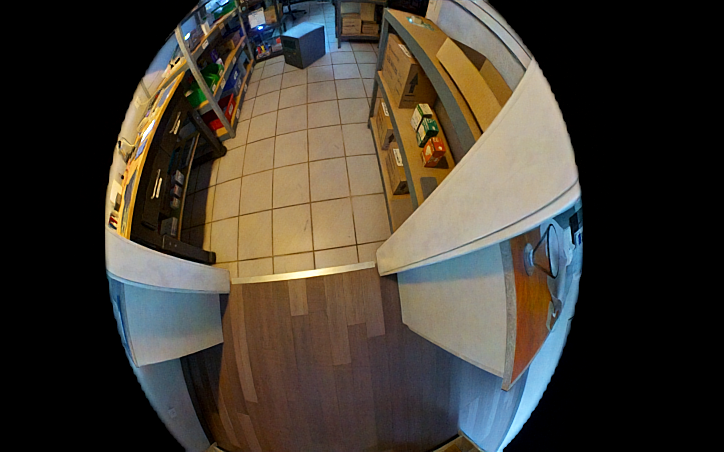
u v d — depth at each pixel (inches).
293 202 48.88
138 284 12.53
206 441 23.84
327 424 35.58
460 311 18.58
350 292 43.92
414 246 21.74
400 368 39.54
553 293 8.95
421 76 24.86
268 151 52.75
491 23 7.09
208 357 38.05
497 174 7.57
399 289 43.64
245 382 37.40
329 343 41.06
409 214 43.56
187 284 26.35
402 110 32.28
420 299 31.14
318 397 37.60
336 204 48.88
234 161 52.14
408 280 37.02
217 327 38.54
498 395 34.01
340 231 47.26
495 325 12.05
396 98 31.77
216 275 37.69
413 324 34.92
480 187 9.34
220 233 46.64
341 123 55.26
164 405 14.12
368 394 37.96
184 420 20.02
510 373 8.08
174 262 23.23
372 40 71.03
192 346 26.57
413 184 28.36
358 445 33.71
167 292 22.65
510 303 10.04
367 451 33.01
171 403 18.60
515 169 6.02
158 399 12.60
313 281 44.37
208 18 25.00
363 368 39.66
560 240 7.82
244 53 54.71
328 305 43.15
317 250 46.17
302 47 52.95
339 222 47.78
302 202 48.91
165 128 21.65
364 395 37.90
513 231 6.93
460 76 12.61
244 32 47.00
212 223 47.30
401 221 43.13
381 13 73.70
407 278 37.56
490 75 13.28
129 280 10.20
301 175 50.75
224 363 38.19
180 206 33.16
